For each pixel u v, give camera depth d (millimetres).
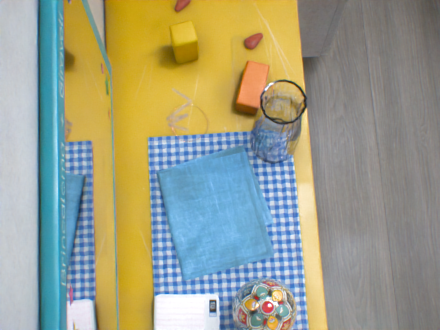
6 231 610
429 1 1943
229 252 1228
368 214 1806
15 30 679
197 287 1217
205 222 1238
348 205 1811
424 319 1746
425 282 1767
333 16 1601
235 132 1281
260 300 1086
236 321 1132
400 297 1758
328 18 1603
